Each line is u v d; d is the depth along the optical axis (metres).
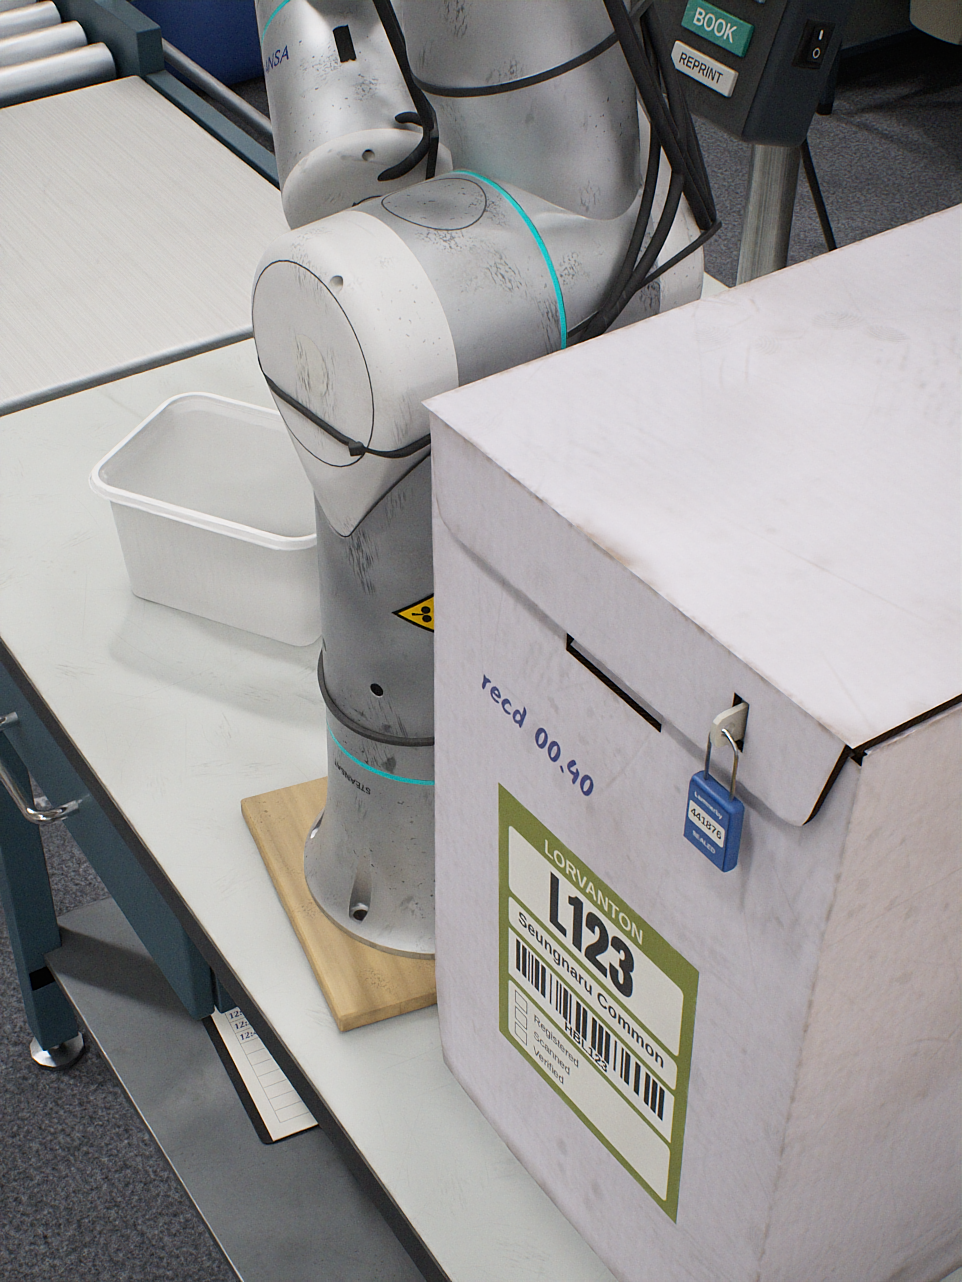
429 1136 1.023
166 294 1.715
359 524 0.938
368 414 0.862
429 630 0.965
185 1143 1.698
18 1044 1.999
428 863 1.071
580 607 0.733
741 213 3.349
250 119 2.211
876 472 0.737
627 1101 0.869
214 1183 1.666
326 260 0.847
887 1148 0.817
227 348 1.643
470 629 0.832
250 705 1.291
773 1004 0.729
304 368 0.892
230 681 1.310
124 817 1.215
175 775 1.241
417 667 0.982
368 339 0.841
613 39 0.852
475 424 0.770
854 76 3.754
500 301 0.866
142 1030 1.796
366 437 0.872
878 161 3.486
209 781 1.236
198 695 1.300
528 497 0.737
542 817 0.838
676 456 0.749
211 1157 1.686
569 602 0.739
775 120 1.256
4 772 1.360
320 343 0.871
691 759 0.715
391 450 0.871
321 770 1.241
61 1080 1.962
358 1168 1.027
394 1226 1.006
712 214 0.921
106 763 1.251
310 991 1.101
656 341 0.815
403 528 0.924
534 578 0.755
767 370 0.795
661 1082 0.833
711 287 1.700
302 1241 1.620
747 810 0.695
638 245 0.892
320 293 0.853
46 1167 1.882
